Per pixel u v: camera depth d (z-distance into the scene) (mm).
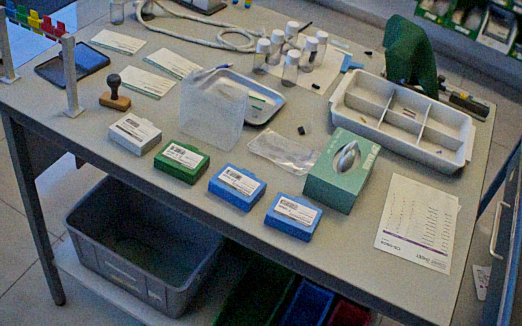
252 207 887
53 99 1010
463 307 1301
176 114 1034
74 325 1607
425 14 2920
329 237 865
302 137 1044
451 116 1144
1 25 934
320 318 1367
